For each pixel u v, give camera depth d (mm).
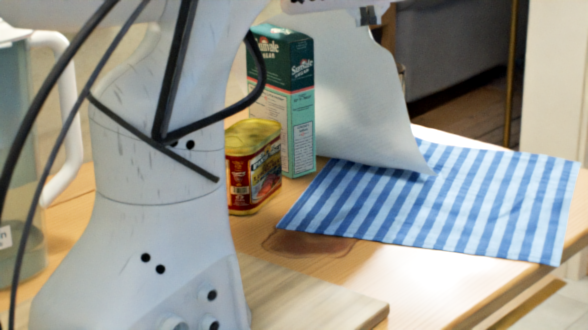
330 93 1278
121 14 753
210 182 827
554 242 1070
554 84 2392
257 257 1056
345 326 899
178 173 803
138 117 782
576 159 2417
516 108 3753
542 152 2471
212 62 786
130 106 783
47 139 1263
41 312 816
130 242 816
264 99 1242
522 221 1119
